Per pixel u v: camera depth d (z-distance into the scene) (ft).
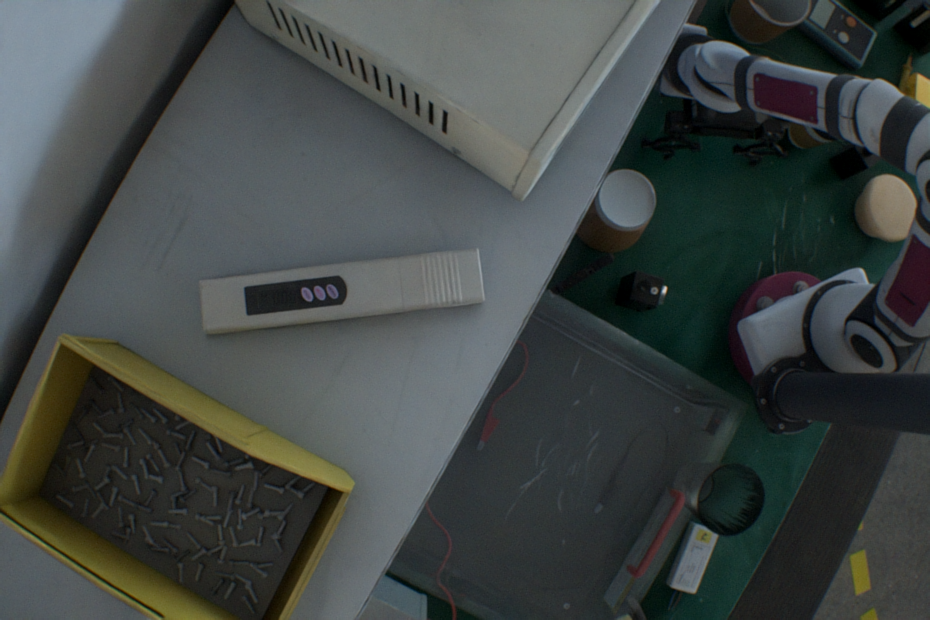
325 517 1.394
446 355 1.464
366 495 1.442
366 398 1.455
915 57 3.607
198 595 1.355
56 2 1.031
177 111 1.482
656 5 1.446
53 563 1.412
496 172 1.387
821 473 5.919
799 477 3.435
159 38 1.398
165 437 1.375
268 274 1.400
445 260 1.422
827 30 3.493
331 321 1.463
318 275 1.404
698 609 3.380
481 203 1.486
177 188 1.472
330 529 1.311
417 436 1.453
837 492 5.917
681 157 3.522
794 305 2.869
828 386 2.383
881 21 3.615
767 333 2.858
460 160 1.490
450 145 1.409
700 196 3.511
